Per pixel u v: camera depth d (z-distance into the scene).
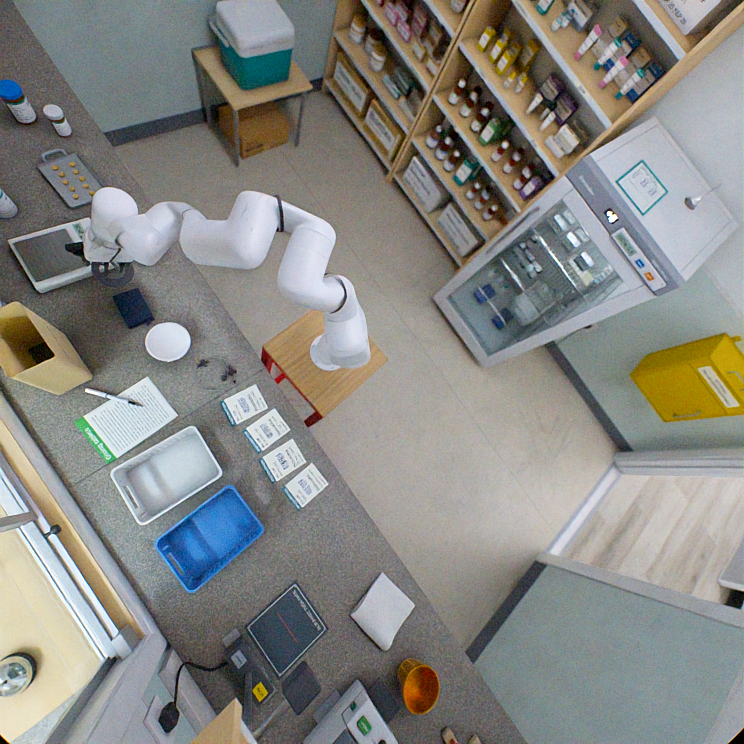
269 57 1.915
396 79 2.390
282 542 1.074
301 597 1.050
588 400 2.744
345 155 2.684
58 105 1.206
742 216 1.589
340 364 0.880
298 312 2.253
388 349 2.377
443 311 2.485
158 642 0.900
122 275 1.130
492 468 2.385
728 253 1.688
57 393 0.983
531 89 1.881
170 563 0.915
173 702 0.793
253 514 0.994
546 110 1.799
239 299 2.160
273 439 1.140
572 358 2.661
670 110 1.588
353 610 1.080
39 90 1.200
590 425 2.735
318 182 2.548
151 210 0.766
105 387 1.038
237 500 1.064
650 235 1.362
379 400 2.266
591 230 1.471
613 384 2.510
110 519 0.963
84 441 0.990
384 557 1.151
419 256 2.649
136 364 1.077
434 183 2.450
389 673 1.071
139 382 1.067
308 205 2.474
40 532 0.856
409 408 2.314
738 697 1.174
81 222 1.101
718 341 1.818
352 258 2.472
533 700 1.590
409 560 2.070
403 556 2.066
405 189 2.626
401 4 2.087
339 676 1.030
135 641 0.869
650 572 2.557
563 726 1.435
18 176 1.113
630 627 1.600
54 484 0.928
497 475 2.383
